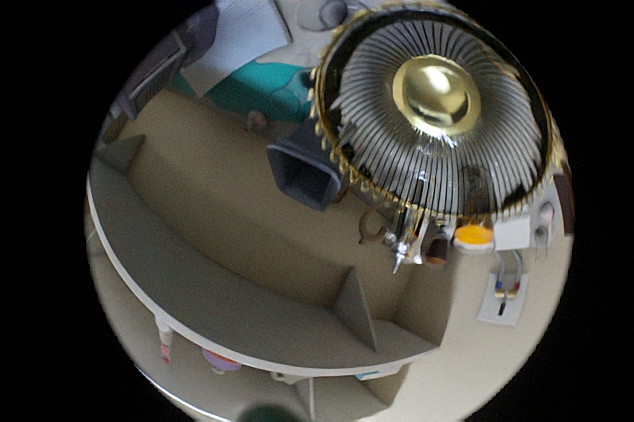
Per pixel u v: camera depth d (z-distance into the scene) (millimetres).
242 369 275
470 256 417
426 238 563
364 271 536
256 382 245
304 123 227
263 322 211
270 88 228
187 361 144
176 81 177
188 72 146
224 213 368
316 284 460
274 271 413
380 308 558
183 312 102
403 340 345
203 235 335
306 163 397
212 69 158
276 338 182
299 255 447
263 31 86
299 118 294
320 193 392
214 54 115
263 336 170
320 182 396
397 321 545
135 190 203
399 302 604
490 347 132
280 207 437
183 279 163
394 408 191
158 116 226
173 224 291
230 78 205
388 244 277
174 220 294
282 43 113
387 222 598
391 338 348
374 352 237
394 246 266
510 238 166
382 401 258
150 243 147
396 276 603
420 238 258
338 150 175
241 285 309
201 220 336
